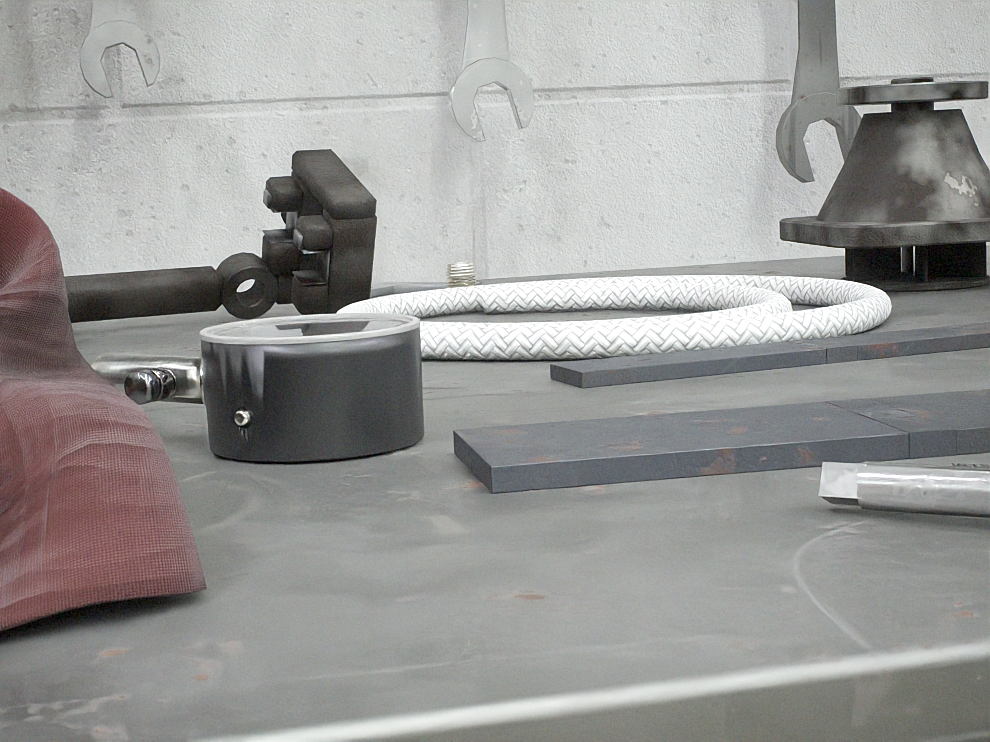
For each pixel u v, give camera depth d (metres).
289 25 0.933
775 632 0.249
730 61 1.001
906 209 0.739
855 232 0.725
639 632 0.252
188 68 0.922
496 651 0.246
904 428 0.379
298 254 0.755
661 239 1.003
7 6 0.895
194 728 0.219
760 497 0.342
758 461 0.367
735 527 0.317
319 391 0.398
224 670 0.243
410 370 0.414
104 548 0.273
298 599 0.280
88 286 0.724
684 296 0.706
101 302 0.728
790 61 1.011
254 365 0.399
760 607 0.262
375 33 0.946
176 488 0.288
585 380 0.503
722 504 0.337
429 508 0.346
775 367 0.526
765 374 0.516
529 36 0.968
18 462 0.275
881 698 0.237
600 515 0.332
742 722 0.232
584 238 0.991
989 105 1.047
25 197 0.909
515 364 0.566
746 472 0.367
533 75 0.972
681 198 1.004
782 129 0.961
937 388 0.473
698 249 1.010
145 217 0.926
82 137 0.913
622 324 0.565
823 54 0.964
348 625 0.263
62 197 0.914
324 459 0.401
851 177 0.763
